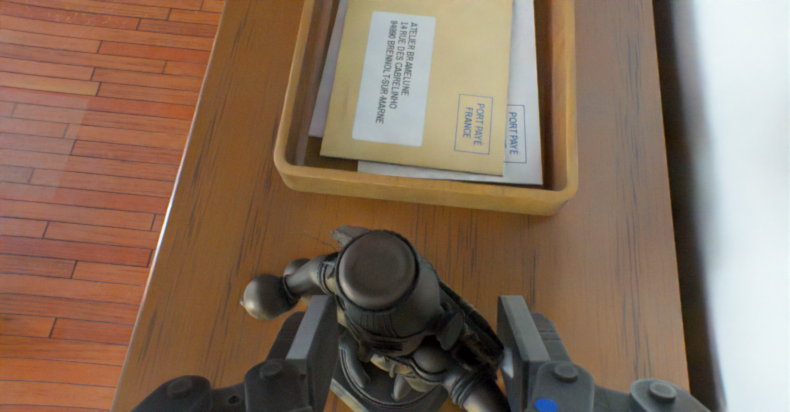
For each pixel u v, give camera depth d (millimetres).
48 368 1031
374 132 311
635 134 326
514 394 133
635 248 299
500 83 324
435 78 325
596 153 321
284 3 360
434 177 302
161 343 278
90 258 1110
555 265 295
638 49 349
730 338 275
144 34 1319
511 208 294
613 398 115
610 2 363
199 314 283
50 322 1062
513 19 344
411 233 301
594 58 346
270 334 280
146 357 275
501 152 307
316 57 335
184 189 309
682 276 326
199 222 302
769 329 248
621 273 294
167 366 273
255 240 298
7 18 1327
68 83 1264
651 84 339
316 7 332
